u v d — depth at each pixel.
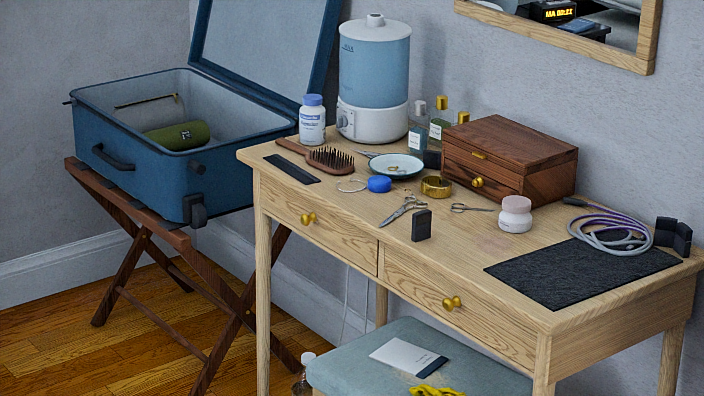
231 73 3.171
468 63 2.601
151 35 3.450
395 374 2.339
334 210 2.335
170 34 3.488
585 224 2.255
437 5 2.635
